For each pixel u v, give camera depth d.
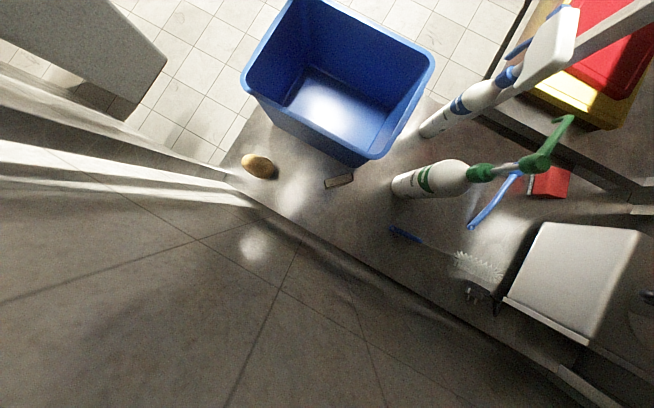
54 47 0.456
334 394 0.123
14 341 0.073
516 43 0.488
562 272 0.363
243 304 0.155
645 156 0.465
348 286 0.329
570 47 0.204
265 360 0.120
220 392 0.092
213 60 0.700
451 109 0.354
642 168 0.463
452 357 0.281
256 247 0.276
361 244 0.453
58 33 0.450
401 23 0.707
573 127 0.471
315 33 0.389
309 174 0.466
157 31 0.709
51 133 0.166
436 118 0.399
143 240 0.163
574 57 0.316
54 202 0.150
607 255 0.323
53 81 0.697
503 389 0.271
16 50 0.707
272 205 0.461
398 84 0.398
